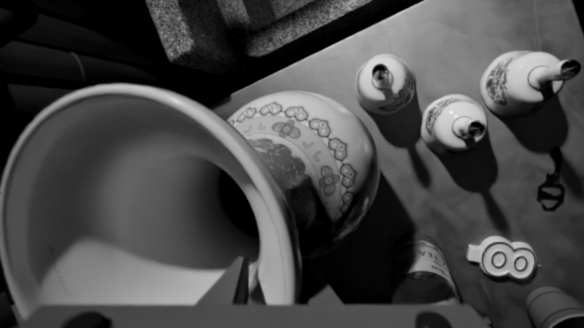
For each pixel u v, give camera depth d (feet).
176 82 1.891
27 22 0.603
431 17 1.307
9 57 1.069
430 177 1.393
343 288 1.565
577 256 1.294
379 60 1.181
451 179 1.373
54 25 1.271
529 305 1.317
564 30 1.202
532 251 1.298
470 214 1.373
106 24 1.549
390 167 1.430
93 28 1.492
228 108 1.586
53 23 1.271
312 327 0.189
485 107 1.303
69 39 1.318
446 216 1.399
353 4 1.560
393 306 0.212
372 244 1.498
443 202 1.394
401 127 1.395
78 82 1.318
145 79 1.650
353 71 1.413
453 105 1.152
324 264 1.572
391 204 1.451
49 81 1.204
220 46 1.576
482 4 1.256
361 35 1.384
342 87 1.434
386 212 1.462
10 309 0.850
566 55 1.211
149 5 1.362
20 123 0.589
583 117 1.225
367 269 1.521
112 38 1.545
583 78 1.208
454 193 1.378
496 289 1.389
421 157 1.391
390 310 0.208
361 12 1.645
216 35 1.577
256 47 1.711
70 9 1.376
